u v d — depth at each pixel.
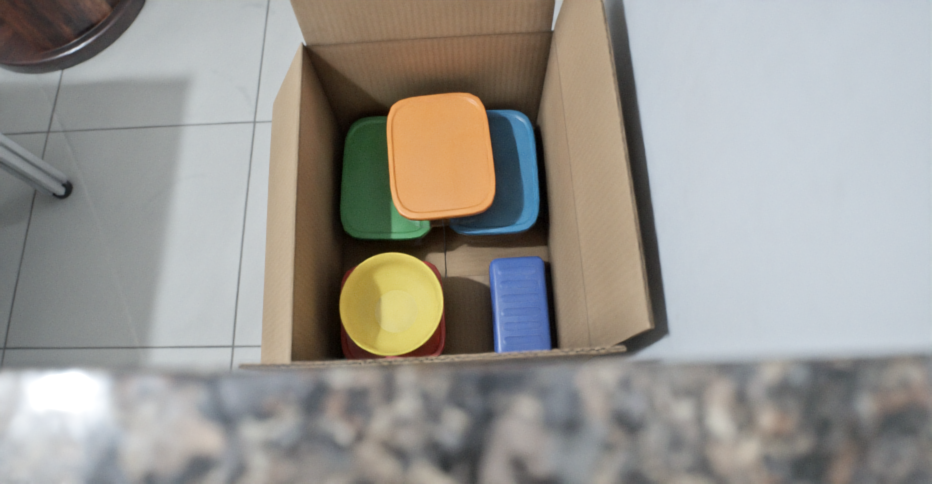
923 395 0.147
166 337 1.078
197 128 1.203
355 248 0.862
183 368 0.154
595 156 0.553
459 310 0.829
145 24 1.285
